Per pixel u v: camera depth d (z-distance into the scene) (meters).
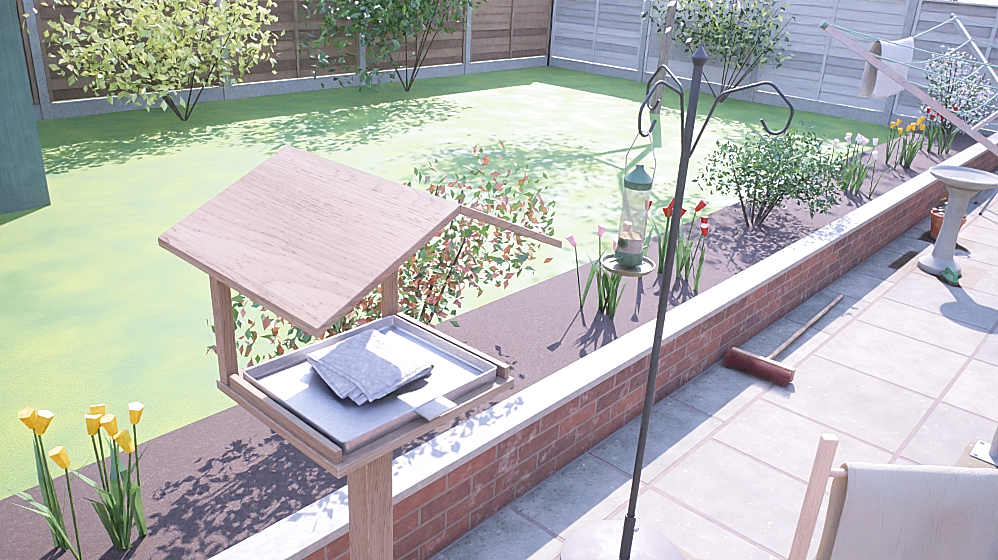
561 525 2.614
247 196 1.219
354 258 1.030
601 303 3.680
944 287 4.782
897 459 3.066
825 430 3.233
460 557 2.452
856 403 3.446
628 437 3.113
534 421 2.633
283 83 9.498
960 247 5.507
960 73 8.256
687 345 3.414
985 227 5.985
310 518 2.090
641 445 2.263
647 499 2.763
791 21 10.210
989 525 1.455
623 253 1.842
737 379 3.591
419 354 1.419
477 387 1.322
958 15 8.915
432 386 1.319
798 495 2.825
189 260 1.138
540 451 2.749
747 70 10.295
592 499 2.747
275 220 1.147
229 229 1.160
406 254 1.015
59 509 2.096
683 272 4.238
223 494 2.363
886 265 5.086
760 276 3.879
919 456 3.091
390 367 1.309
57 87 7.648
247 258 1.091
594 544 2.496
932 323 4.279
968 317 4.379
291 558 1.964
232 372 1.291
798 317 4.259
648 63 11.810
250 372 1.303
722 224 5.046
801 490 2.853
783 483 2.887
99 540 2.154
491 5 11.703
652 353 2.146
